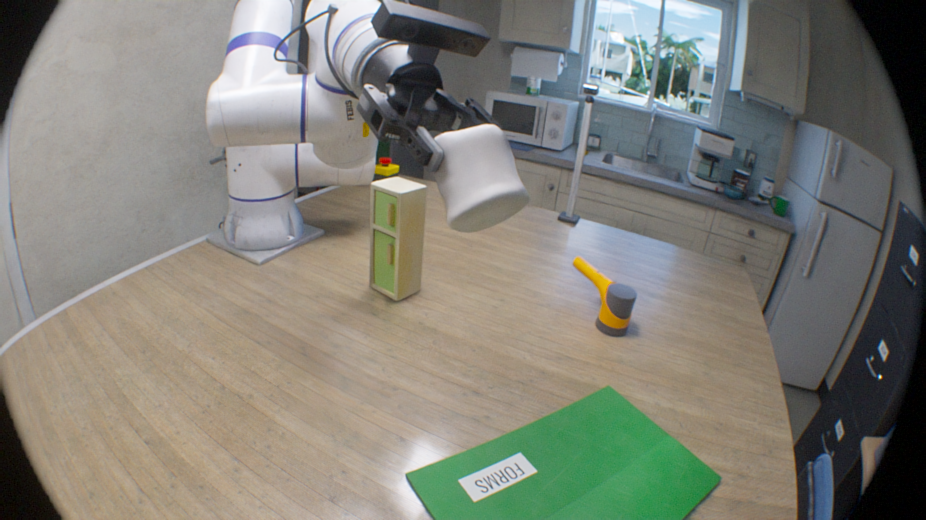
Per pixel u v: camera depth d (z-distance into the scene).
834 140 1.398
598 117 2.440
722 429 0.545
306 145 0.868
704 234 1.972
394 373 0.629
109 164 0.925
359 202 1.274
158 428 0.448
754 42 1.662
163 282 0.762
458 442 0.521
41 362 0.460
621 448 0.512
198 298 0.733
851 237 1.493
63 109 0.707
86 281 0.926
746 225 1.859
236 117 0.500
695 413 0.581
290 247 0.946
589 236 1.208
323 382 0.592
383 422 0.539
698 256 1.168
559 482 0.462
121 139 0.940
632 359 0.705
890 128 1.220
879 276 1.408
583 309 0.844
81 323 0.587
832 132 1.393
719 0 1.917
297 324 0.708
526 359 0.689
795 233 1.798
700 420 0.566
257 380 0.572
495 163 0.342
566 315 0.819
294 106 0.521
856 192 1.409
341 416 0.538
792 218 1.873
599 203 2.163
